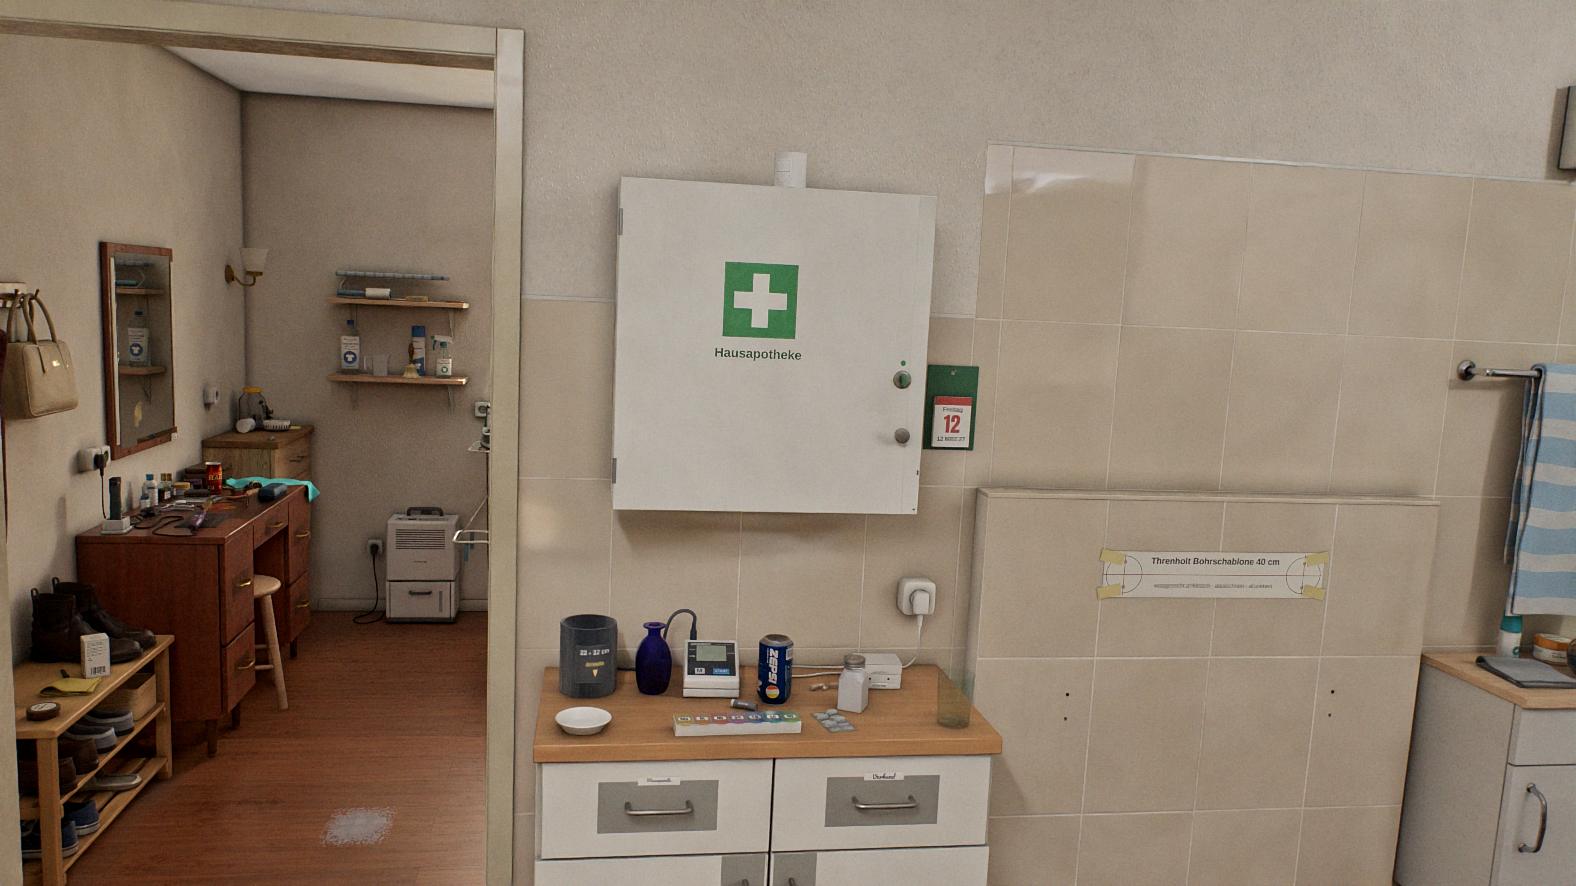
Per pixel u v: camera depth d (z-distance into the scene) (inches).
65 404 127.02
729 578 89.18
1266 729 95.41
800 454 80.69
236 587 149.03
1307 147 91.55
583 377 85.21
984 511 89.46
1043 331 90.29
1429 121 92.86
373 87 190.62
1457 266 95.09
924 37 85.56
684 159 84.11
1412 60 91.88
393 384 211.94
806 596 90.37
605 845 74.65
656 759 73.91
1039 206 88.78
